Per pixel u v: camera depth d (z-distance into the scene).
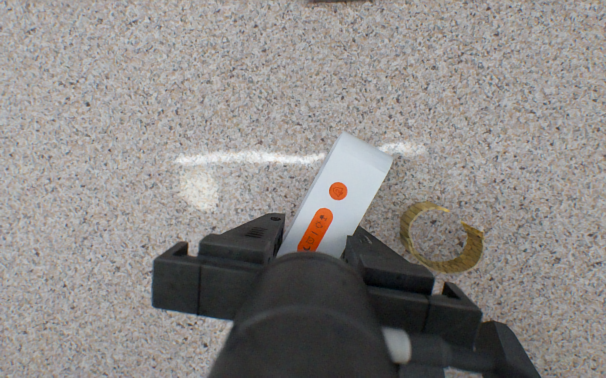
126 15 0.249
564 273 0.235
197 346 0.259
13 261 0.267
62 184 0.260
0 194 0.264
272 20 0.241
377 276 0.111
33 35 0.255
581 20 0.226
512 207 0.236
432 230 0.241
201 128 0.249
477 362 0.084
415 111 0.237
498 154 0.234
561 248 0.235
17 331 0.270
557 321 0.238
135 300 0.261
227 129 0.248
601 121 0.228
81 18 0.252
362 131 0.241
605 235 0.232
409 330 0.102
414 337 0.088
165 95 0.250
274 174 0.247
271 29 0.241
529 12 0.228
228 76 0.246
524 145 0.233
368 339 0.060
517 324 0.240
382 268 0.111
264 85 0.244
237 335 0.062
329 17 0.238
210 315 0.108
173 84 0.249
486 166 0.235
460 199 0.238
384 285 0.111
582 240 0.233
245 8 0.242
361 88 0.239
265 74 0.244
